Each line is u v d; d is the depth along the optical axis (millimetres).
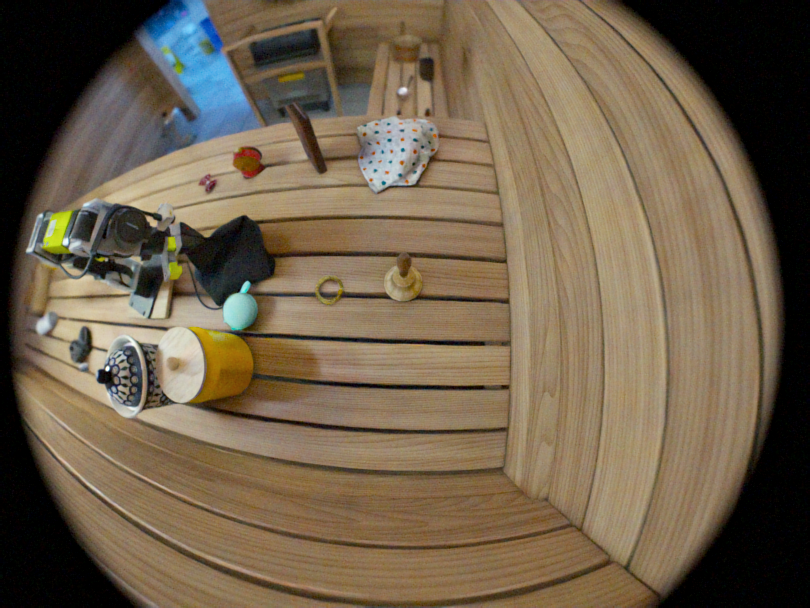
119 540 115
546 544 214
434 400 537
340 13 1056
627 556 135
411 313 564
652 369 180
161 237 353
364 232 593
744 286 80
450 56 1025
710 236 108
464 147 632
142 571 98
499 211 601
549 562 181
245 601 122
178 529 184
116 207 238
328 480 473
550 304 395
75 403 443
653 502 136
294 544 226
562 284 358
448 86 1167
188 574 126
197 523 210
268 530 251
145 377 338
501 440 521
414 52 1189
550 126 332
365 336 558
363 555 224
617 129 190
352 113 1719
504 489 432
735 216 81
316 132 646
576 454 283
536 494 360
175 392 366
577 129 265
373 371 547
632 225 204
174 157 658
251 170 622
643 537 128
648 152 157
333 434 527
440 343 1451
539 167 396
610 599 98
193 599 99
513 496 398
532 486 379
